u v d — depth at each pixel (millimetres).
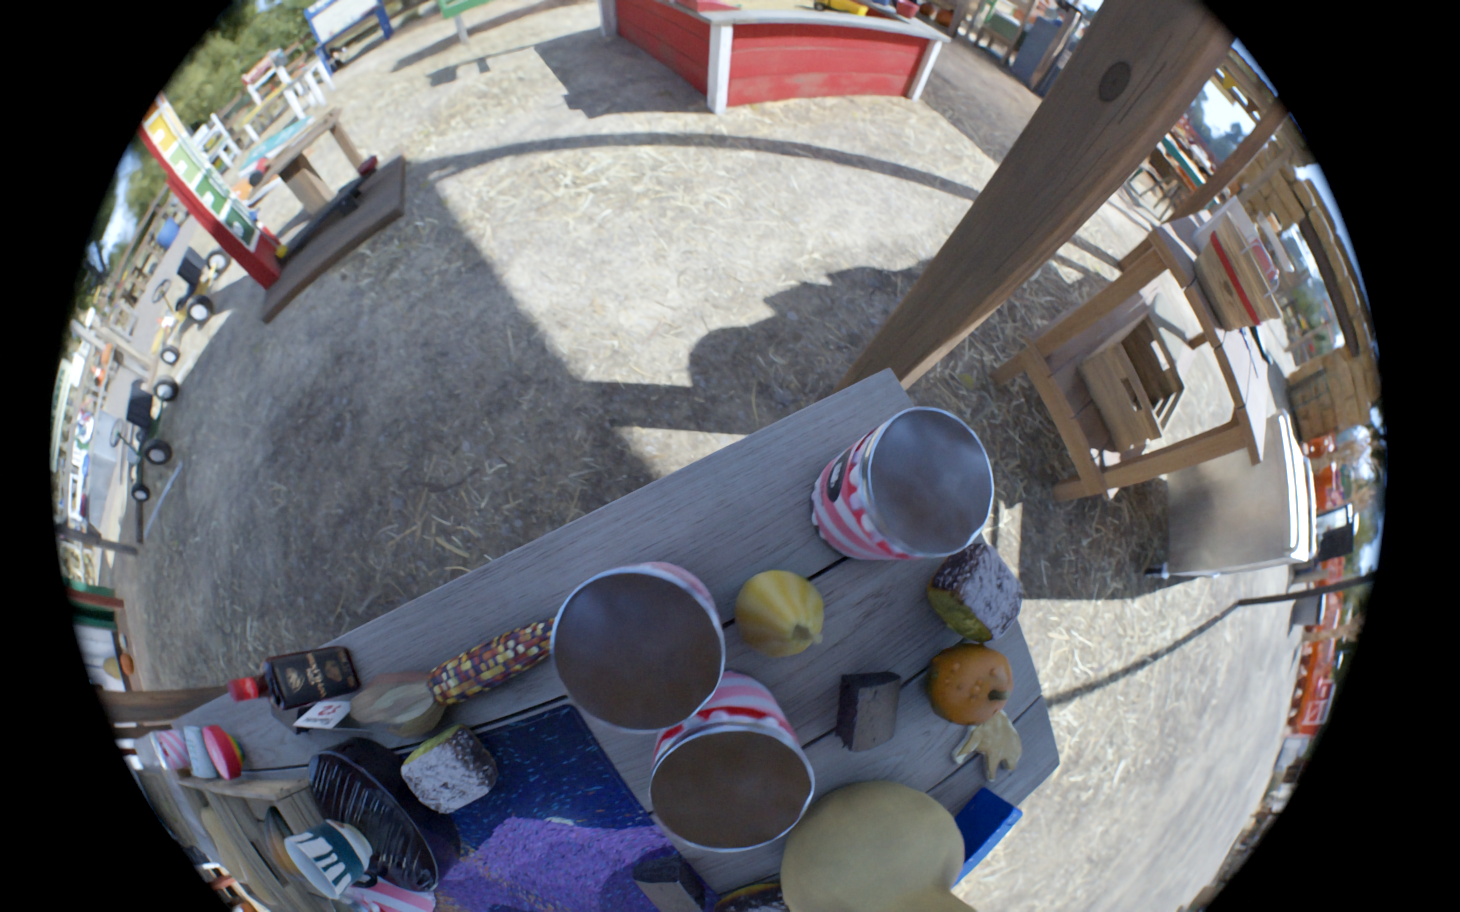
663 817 181
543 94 1542
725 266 1250
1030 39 1759
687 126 1455
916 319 591
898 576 357
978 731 309
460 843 252
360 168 1112
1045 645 997
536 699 312
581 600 212
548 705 314
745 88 1423
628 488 1065
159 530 778
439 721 295
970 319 499
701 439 1106
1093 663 977
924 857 173
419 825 213
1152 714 897
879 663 336
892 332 664
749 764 193
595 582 215
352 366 1110
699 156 1395
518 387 1117
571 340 1160
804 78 1445
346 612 909
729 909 227
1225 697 853
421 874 185
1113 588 1049
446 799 224
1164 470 652
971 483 239
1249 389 354
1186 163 1134
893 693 298
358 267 1222
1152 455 695
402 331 1150
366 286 1197
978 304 458
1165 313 1110
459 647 318
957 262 453
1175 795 697
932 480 238
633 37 1682
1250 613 1006
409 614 320
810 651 337
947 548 228
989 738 307
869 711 285
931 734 317
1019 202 315
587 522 355
